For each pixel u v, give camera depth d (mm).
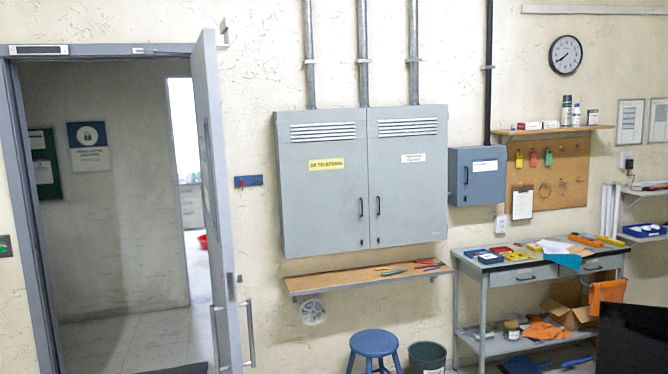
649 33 3140
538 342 2900
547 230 3194
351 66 2655
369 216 2669
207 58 1596
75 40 2281
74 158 3895
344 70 2648
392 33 2684
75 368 3364
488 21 2760
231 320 1773
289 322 2818
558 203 3161
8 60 2260
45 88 3762
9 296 2396
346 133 2549
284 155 2484
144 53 2355
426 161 2703
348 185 2604
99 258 4083
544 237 3189
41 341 2457
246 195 2623
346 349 2948
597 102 3125
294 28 2539
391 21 2671
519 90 2958
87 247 4043
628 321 2715
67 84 3797
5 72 2226
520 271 2735
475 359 3209
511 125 2856
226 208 1699
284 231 2553
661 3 3125
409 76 2754
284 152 2481
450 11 2752
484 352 2785
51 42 2257
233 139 2554
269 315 2777
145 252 4175
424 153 2691
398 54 2714
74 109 3840
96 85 3852
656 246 3472
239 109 2535
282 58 2549
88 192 3972
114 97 3902
